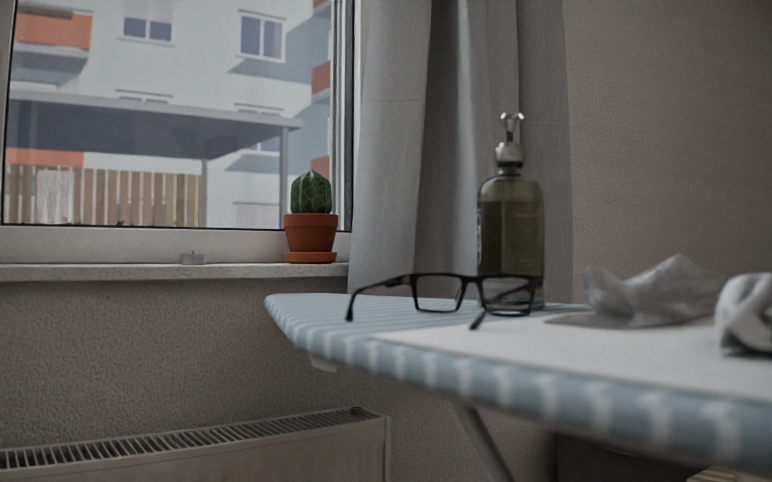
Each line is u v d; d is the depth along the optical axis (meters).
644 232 1.556
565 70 1.121
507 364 0.333
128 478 0.704
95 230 0.891
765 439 0.201
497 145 1.056
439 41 1.019
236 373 0.921
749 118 1.993
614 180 1.481
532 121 1.115
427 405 1.129
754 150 2.007
